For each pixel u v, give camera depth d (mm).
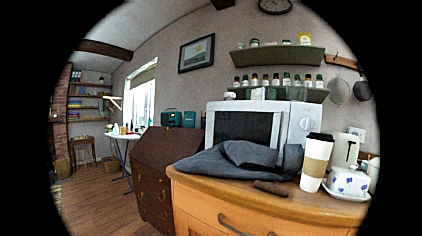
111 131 1654
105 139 2597
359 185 171
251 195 261
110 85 2273
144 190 866
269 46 530
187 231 435
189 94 1076
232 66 826
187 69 1020
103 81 2116
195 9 880
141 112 1852
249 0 605
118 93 2095
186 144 719
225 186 299
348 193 192
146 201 888
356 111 433
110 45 1219
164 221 784
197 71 995
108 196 1292
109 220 913
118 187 1565
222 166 344
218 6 714
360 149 443
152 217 891
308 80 501
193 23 932
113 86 2301
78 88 1675
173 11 880
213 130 508
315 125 309
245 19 684
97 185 1460
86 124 2075
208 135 524
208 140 527
